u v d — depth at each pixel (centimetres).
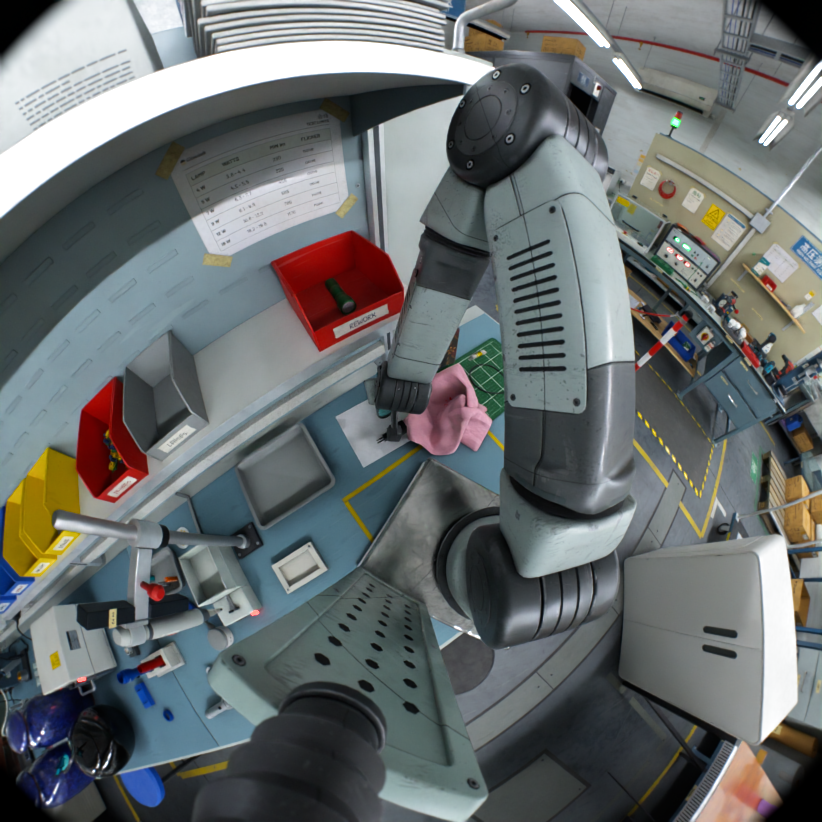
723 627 35.7
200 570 43.6
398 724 5.9
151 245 19.4
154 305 25.1
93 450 22.8
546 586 14.2
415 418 64.9
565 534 12.1
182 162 14.6
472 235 17.5
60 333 15.0
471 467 63.6
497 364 78.0
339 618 13.9
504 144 9.7
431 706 7.9
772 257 61.6
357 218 37.6
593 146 9.0
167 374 33.4
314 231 35.0
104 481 22.9
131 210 14.3
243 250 29.8
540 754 57.2
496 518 29.8
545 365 12.8
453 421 63.1
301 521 56.7
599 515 12.0
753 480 123.8
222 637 38.0
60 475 20.0
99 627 11.3
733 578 40.8
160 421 29.6
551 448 13.2
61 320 14.4
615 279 10.6
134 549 21.8
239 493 58.8
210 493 58.1
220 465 62.3
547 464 13.4
